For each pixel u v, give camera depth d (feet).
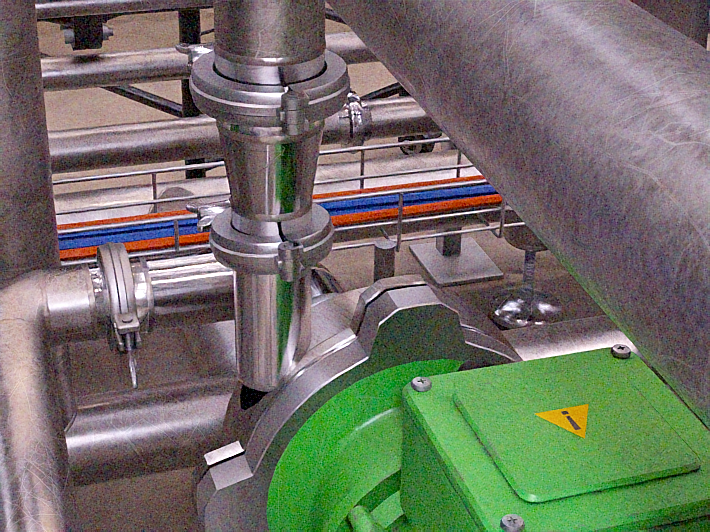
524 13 0.927
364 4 1.175
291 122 1.913
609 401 1.672
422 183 3.958
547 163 0.826
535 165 0.842
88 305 2.795
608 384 1.707
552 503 1.503
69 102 7.784
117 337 2.768
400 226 3.745
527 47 0.896
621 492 1.524
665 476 1.544
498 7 0.957
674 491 1.527
